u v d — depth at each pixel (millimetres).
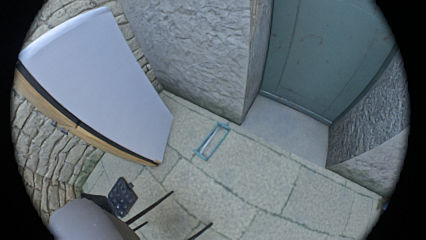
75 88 241
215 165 804
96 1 343
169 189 724
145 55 1014
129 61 533
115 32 383
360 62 285
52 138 394
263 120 965
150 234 489
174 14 449
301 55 597
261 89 1102
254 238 430
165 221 566
